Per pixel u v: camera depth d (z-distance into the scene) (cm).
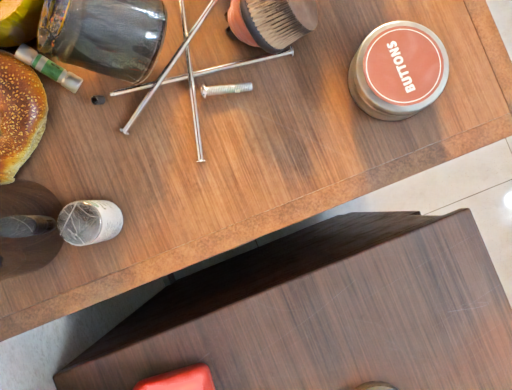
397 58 47.5
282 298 59.5
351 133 52.0
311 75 52.2
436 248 59.7
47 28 48.2
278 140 52.0
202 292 83.5
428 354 59.3
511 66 52.5
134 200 51.8
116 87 52.1
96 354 62.3
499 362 59.3
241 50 52.2
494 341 59.4
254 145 52.0
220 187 51.8
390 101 47.4
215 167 51.9
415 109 47.6
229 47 52.2
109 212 48.1
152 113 52.0
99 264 51.6
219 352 59.3
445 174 142.1
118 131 52.0
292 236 128.3
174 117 52.0
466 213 59.8
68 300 51.4
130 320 85.1
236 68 52.2
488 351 59.4
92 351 66.3
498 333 59.4
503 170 142.2
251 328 59.4
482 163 142.3
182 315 66.0
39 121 50.2
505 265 141.5
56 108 52.0
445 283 59.6
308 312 59.4
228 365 59.2
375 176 51.9
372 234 70.3
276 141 52.0
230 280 84.6
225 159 51.9
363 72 47.4
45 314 51.4
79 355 67.5
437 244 59.7
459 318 59.5
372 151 52.0
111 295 51.5
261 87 52.1
